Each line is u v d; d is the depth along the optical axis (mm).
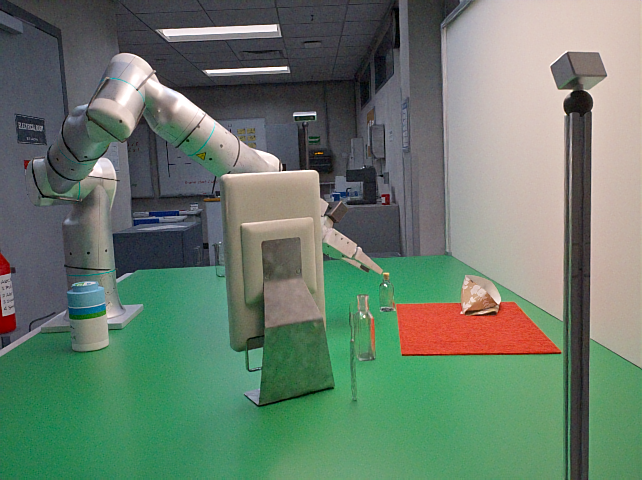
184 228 4252
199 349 1326
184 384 1112
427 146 3817
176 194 9759
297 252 1040
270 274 1018
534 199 1551
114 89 1221
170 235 4131
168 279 2209
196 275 2267
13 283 2934
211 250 8045
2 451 872
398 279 2013
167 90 1312
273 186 1019
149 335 1459
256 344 1040
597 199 1218
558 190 1402
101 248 1566
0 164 2864
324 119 9704
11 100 2999
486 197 1957
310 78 9291
